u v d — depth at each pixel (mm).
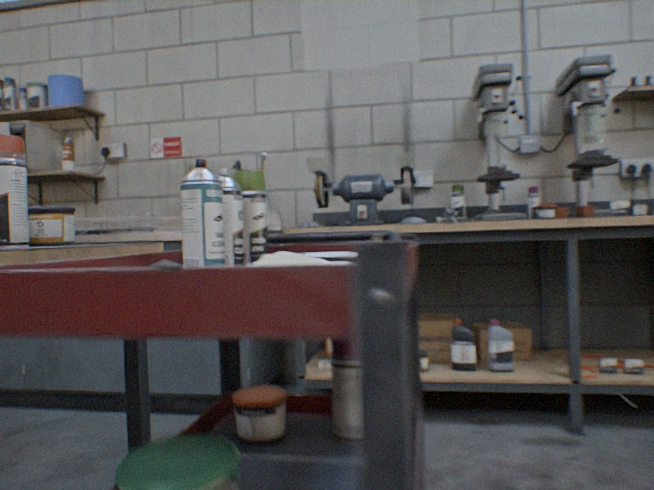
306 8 2890
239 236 918
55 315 414
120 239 2448
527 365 2342
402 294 358
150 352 2458
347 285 369
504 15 2700
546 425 2204
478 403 2517
